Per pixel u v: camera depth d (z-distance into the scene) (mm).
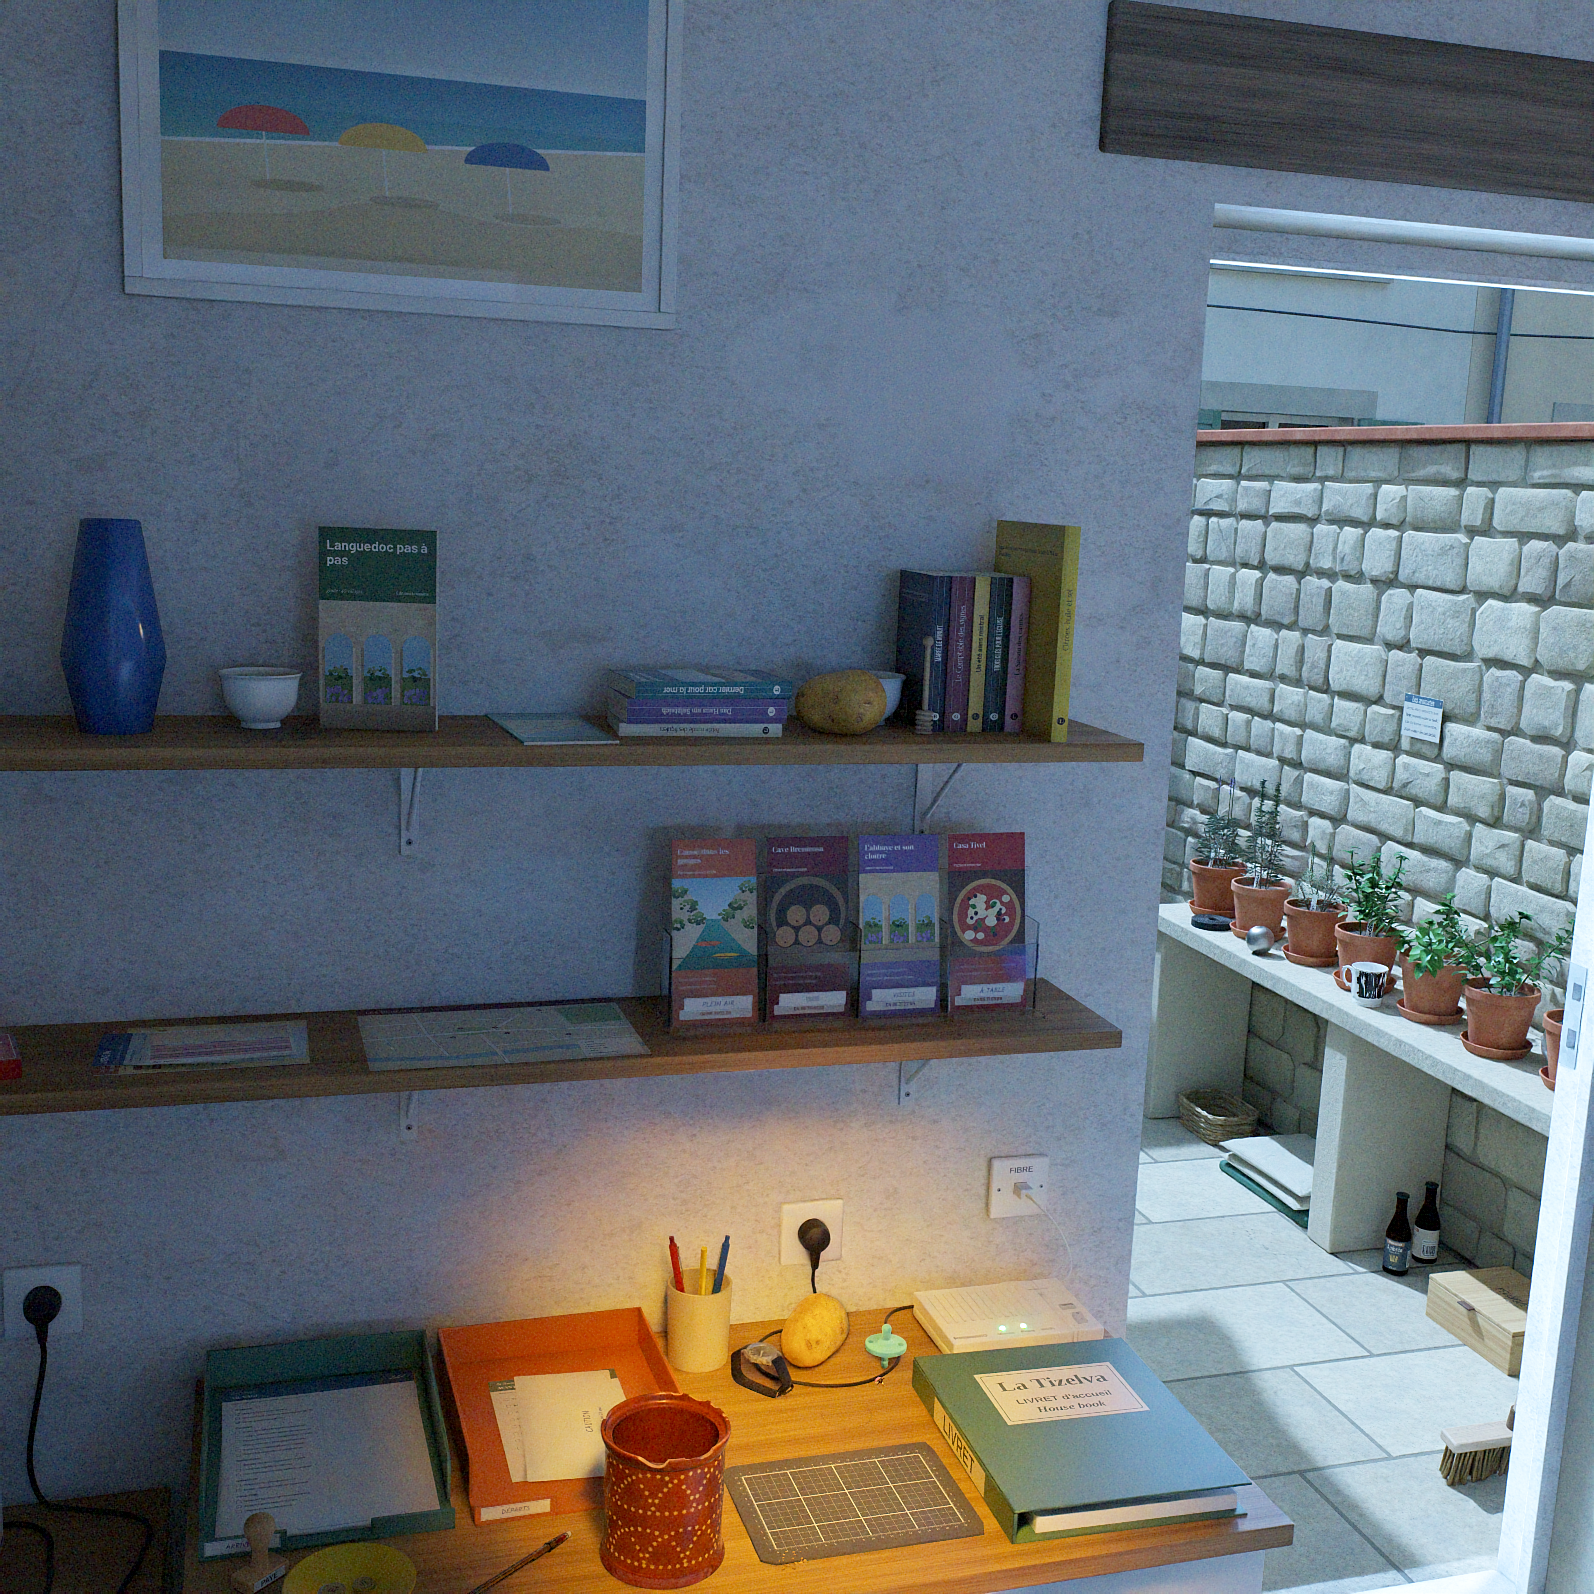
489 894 2044
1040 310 2112
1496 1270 3988
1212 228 2157
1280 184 2173
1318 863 4835
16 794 1876
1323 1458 3363
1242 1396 3582
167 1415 2044
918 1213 2284
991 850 2112
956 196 2057
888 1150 2255
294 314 1870
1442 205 2243
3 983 1906
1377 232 2334
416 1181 2081
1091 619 2204
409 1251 2094
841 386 2057
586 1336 2128
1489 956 4018
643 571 2029
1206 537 5400
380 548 1824
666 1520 1676
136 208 1792
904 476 2099
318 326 1879
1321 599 4803
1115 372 2154
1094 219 2111
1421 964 4024
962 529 2133
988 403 2114
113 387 1832
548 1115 2114
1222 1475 1854
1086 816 2252
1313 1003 4274
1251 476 5160
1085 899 2273
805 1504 1831
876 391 2071
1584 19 2254
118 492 1852
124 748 1686
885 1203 2268
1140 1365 2080
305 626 1931
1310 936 4498
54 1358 1994
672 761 1846
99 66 1775
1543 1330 2906
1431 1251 4226
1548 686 3957
